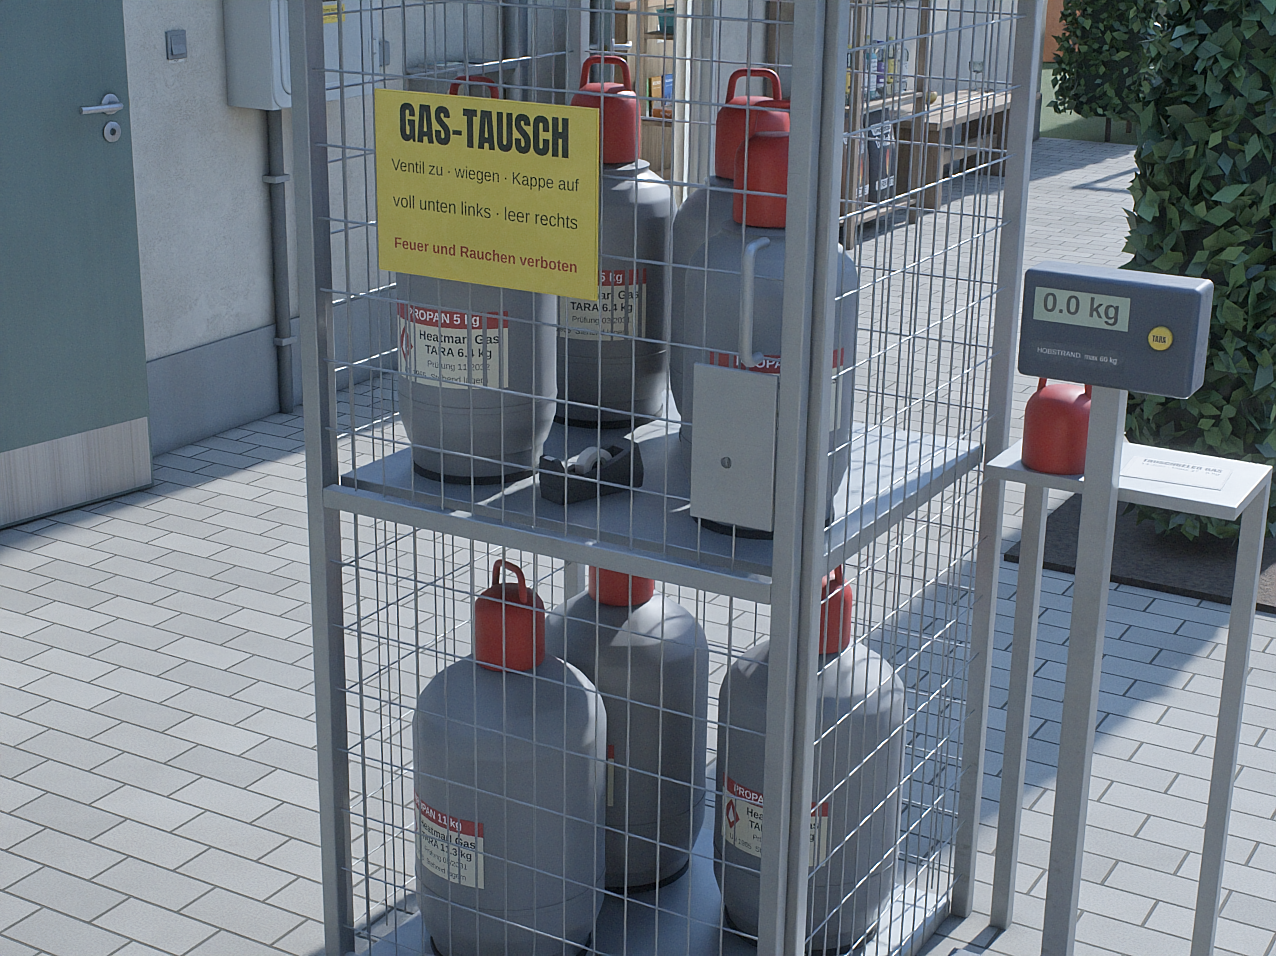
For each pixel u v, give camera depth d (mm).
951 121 9474
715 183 2866
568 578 3497
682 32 8258
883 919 3206
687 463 2618
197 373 5712
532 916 2954
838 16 2225
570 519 2656
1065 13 11648
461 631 4417
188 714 3978
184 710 3996
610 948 3109
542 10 7003
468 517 2657
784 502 2395
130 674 4162
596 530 2622
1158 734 3963
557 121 2407
